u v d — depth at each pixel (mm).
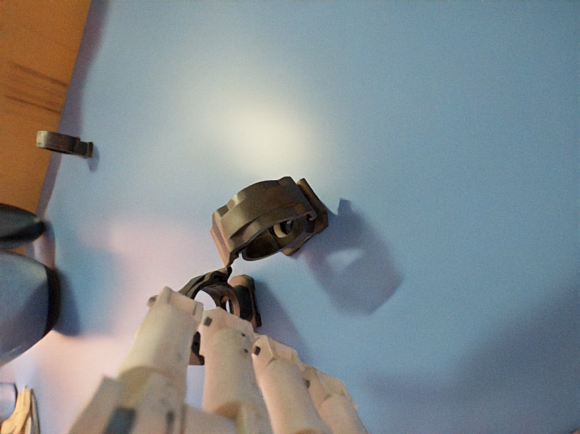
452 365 118
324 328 157
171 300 76
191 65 260
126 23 364
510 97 111
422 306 127
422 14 134
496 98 114
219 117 229
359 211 148
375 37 148
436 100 128
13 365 689
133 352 51
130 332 306
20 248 809
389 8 145
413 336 128
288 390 69
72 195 467
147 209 298
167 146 279
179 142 265
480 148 117
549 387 100
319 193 165
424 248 128
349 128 155
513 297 107
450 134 124
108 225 362
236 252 129
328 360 155
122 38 370
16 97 584
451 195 122
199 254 235
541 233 103
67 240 470
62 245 486
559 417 98
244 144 208
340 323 151
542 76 106
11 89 571
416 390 126
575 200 98
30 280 427
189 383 233
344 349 149
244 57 214
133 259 311
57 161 540
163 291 75
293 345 170
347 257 151
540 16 107
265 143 194
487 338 111
